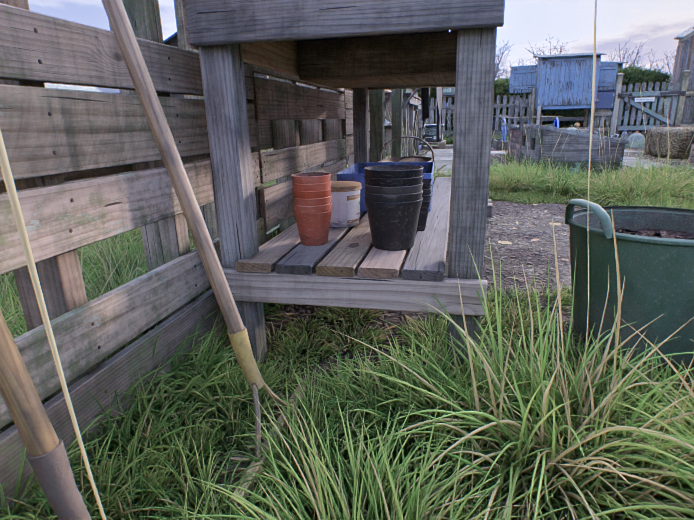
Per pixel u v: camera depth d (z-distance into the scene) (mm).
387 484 668
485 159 827
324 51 1397
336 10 791
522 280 1582
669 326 975
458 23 757
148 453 759
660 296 958
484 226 862
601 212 978
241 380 950
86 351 737
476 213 857
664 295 955
